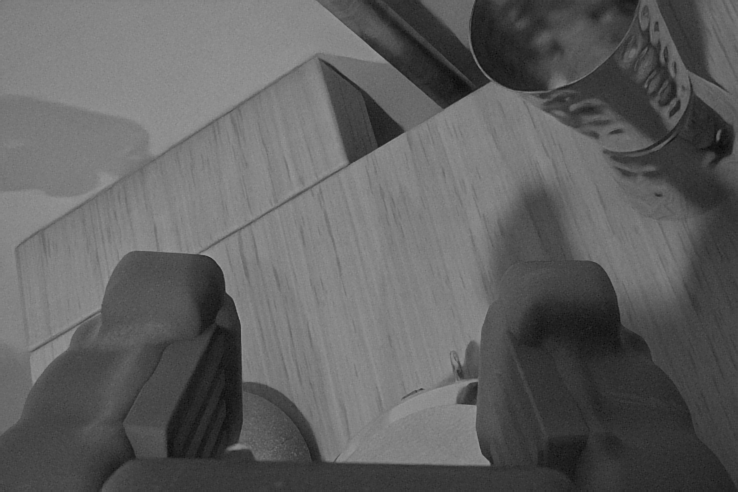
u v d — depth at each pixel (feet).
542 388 0.557
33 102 1.579
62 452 0.512
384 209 1.482
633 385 0.569
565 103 1.079
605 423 0.543
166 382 0.557
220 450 0.621
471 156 1.441
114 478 0.286
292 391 1.471
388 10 1.436
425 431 1.102
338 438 1.419
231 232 1.602
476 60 1.100
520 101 1.429
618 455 0.516
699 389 1.221
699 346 1.234
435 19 1.621
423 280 1.424
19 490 0.493
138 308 0.592
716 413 1.205
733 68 1.305
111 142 1.675
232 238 1.592
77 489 0.494
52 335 1.709
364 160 1.520
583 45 1.215
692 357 1.234
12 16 1.454
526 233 1.373
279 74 1.640
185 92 1.627
